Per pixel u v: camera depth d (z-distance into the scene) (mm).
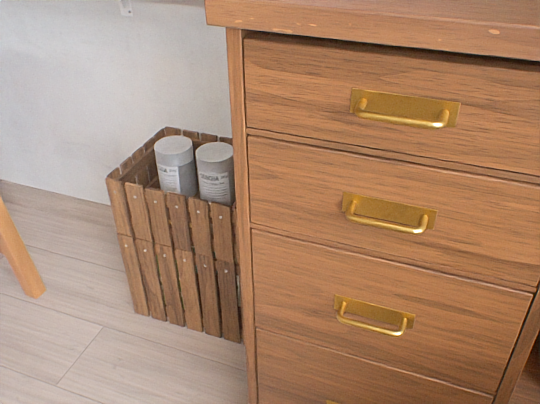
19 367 1270
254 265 771
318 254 714
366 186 626
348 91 568
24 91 1507
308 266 733
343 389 856
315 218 681
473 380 739
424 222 607
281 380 904
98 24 1289
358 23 502
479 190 576
